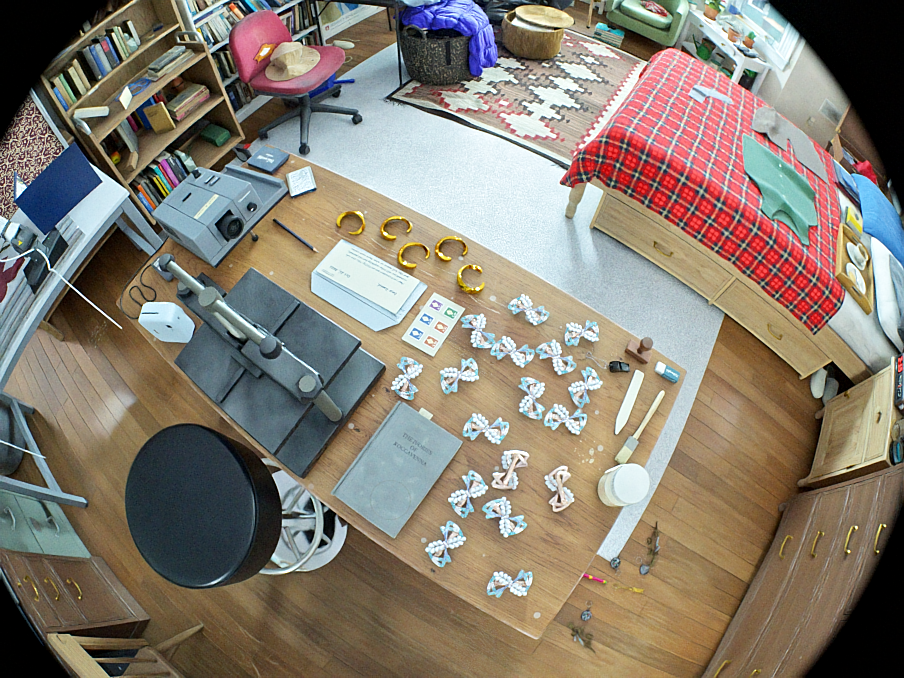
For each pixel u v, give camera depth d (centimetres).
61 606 88.7
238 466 81.1
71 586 104.3
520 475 81.0
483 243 194.6
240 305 80.3
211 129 201.2
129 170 157.0
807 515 118.8
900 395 90.9
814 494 121.4
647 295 184.6
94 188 109.6
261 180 100.4
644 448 82.0
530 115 229.4
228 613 137.8
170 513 76.6
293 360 67.0
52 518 130.3
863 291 119.5
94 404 169.4
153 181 177.0
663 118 152.1
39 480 153.3
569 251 192.9
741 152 147.4
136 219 118.3
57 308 191.4
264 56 186.9
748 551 140.7
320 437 80.1
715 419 163.4
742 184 139.1
